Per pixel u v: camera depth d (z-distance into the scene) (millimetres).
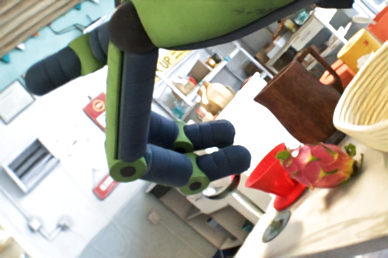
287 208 692
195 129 183
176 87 3426
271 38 4165
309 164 568
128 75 121
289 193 721
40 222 2497
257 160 2161
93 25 3414
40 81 156
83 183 2854
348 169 554
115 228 2796
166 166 160
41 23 3197
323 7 122
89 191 2847
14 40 2987
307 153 579
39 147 2764
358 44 683
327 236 483
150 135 169
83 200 2786
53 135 2917
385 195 443
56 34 3358
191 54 3952
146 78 125
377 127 409
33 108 2931
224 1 105
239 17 108
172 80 3733
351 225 455
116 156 143
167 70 3710
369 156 571
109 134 138
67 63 159
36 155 2756
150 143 173
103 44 158
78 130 3047
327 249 456
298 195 689
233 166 177
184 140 178
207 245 3078
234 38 117
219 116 2176
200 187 175
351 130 476
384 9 825
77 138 3009
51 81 159
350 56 694
